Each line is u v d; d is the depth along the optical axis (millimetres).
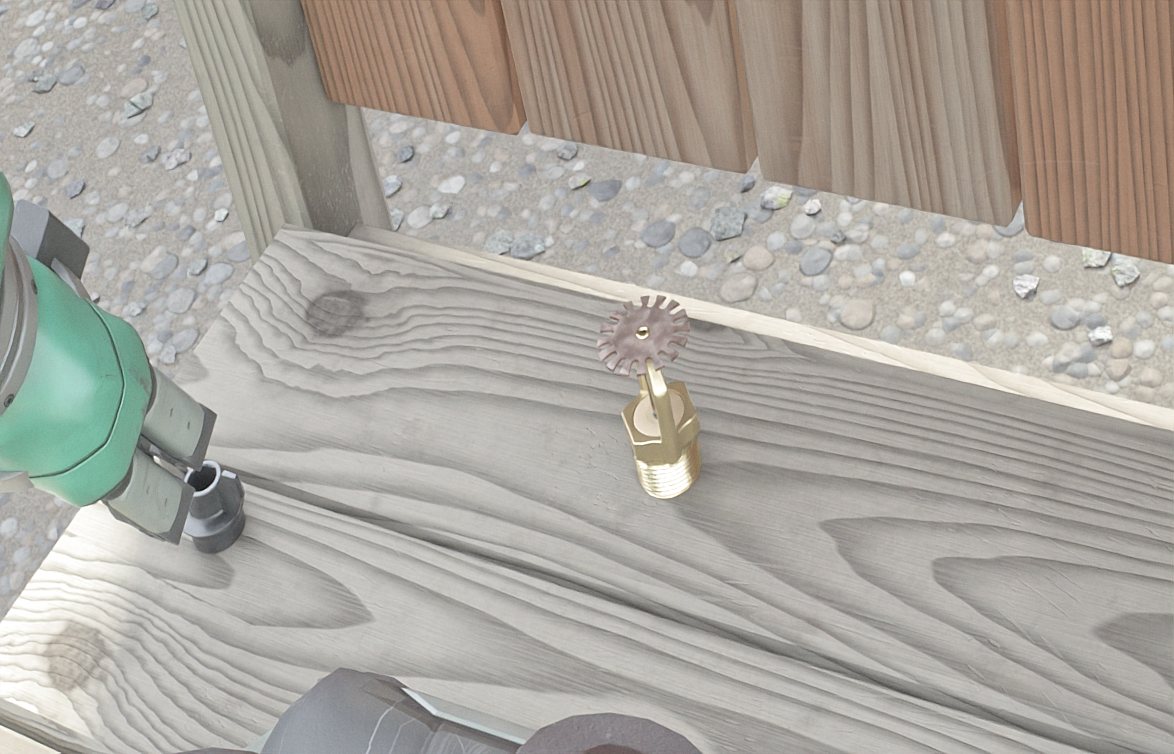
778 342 863
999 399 811
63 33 2308
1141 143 769
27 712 835
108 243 2025
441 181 1952
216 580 856
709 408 848
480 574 821
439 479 861
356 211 1043
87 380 681
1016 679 724
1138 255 797
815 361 850
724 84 864
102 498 711
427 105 967
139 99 2167
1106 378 1584
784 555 788
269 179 1008
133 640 845
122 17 2296
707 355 868
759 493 811
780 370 852
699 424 844
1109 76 761
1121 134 772
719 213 1815
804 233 1778
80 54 2269
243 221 1037
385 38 958
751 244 1786
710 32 853
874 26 807
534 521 832
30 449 683
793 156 865
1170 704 701
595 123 916
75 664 845
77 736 820
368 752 156
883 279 1717
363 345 928
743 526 803
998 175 813
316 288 963
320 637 821
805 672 750
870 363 842
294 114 991
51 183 2119
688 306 935
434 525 847
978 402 813
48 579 882
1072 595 741
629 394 865
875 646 749
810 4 818
